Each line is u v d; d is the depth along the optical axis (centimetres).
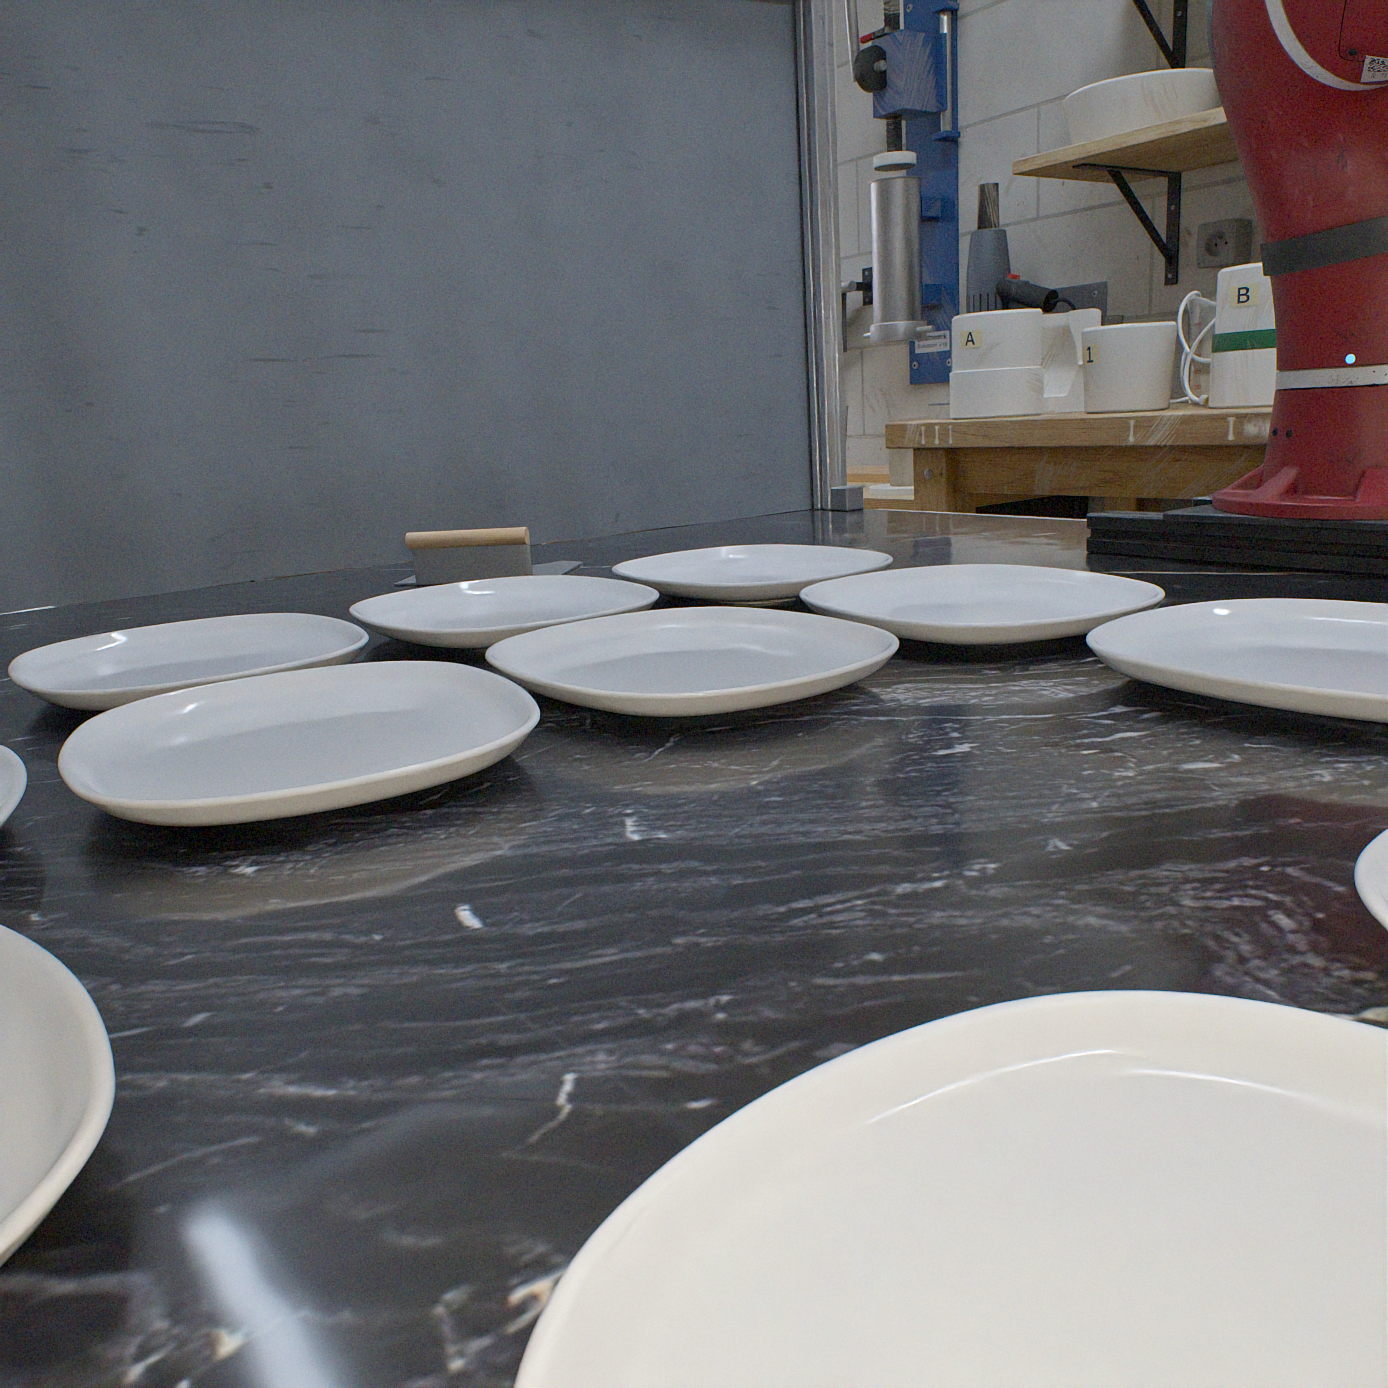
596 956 28.9
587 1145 21.5
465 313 113.5
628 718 51.1
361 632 64.8
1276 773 39.0
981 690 52.1
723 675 54.5
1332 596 68.3
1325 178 73.2
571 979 27.9
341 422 108.5
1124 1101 20.3
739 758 44.3
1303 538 77.2
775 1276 16.7
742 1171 18.1
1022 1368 15.1
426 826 39.0
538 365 119.0
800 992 26.6
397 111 107.2
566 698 50.0
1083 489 162.6
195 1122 23.0
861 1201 18.2
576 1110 22.6
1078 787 38.8
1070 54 211.8
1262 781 38.3
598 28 116.6
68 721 56.9
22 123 90.9
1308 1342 15.2
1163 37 192.0
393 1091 23.6
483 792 42.2
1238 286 143.1
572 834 37.4
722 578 84.7
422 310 111.6
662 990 27.1
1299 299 76.6
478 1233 19.4
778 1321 16.0
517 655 59.6
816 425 138.0
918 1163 19.0
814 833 36.2
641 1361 15.1
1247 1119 19.6
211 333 101.6
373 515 111.6
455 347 113.7
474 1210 19.9
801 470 140.2
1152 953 27.4
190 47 96.9
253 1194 20.7
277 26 99.9
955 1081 20.5
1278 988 25.5
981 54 227.3
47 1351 17.4
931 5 233.5
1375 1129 19.0
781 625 62.6
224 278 101.4
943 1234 17.5
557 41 113.9
